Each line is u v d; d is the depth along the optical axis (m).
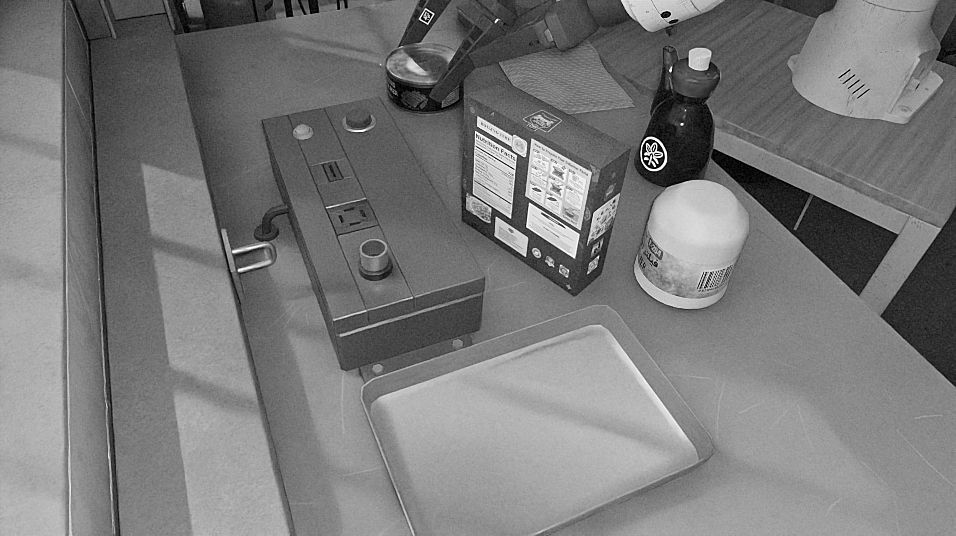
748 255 0.591
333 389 0.483
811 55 0.924
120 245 0.507
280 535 0.359
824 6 2.122
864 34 0.844
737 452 0.457
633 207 0.632
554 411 0.474
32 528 0.292
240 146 0.680
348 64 0.798
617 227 0.612
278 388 0.482
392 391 0.477
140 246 0.507
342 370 0.495
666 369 0.504
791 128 0.877
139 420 0.404
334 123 0.604
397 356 0.501
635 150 0.695
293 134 0.589
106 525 0.349
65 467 0.314
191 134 0.607
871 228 2.064
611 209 0.510
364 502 0.425
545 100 0.725
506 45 0.633
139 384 0.422
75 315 0.399
